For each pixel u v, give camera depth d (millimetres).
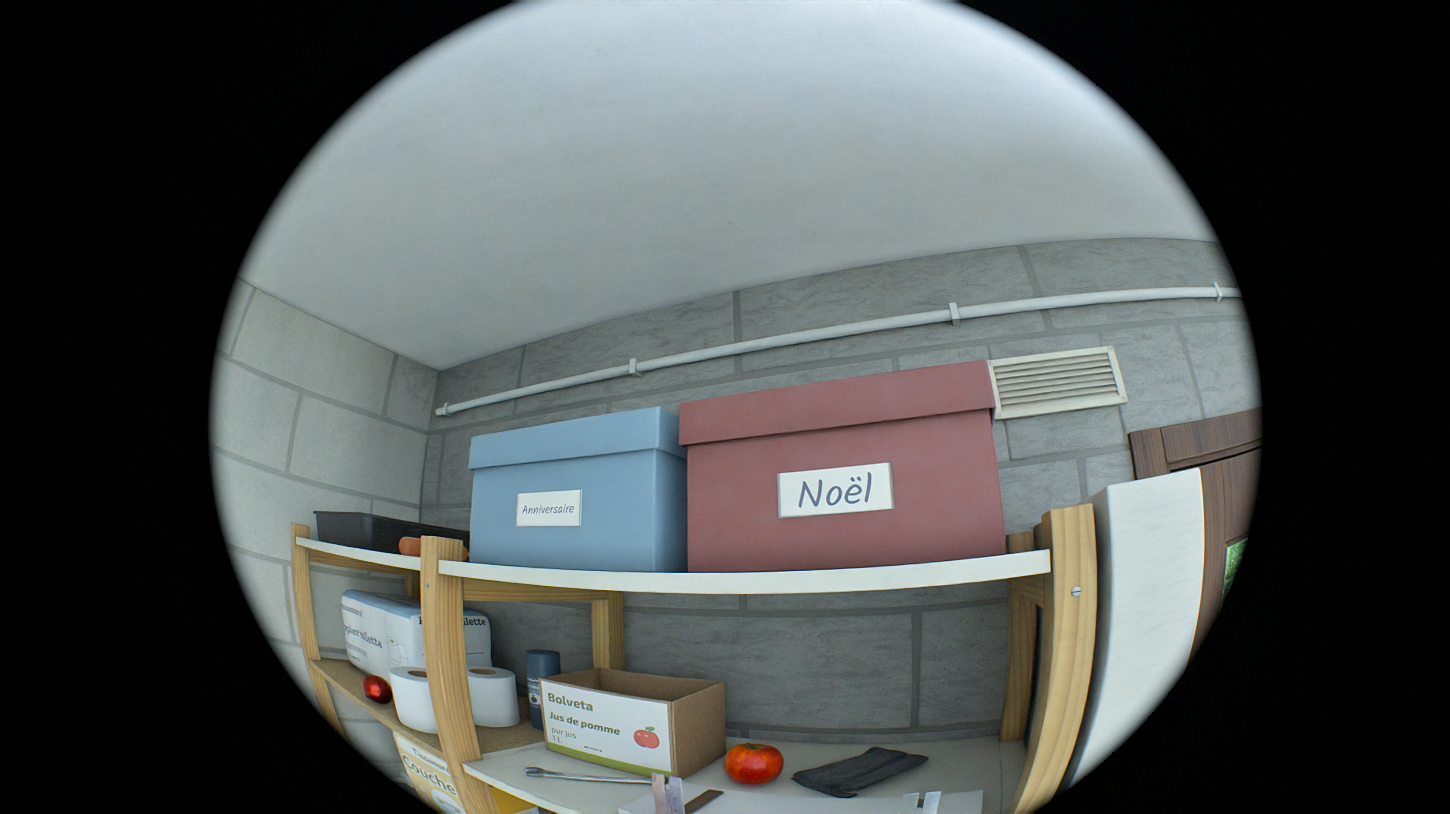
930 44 379
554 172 610
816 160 610
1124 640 248
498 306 963
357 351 1013
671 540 496
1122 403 622
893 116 515
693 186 664
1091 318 679
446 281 850
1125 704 225
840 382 438
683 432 482
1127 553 269
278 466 768
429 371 1231
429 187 590
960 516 373
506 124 501
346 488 947
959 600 653
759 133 561
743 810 384
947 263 804
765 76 463
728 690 737
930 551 375
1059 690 265
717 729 604
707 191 676
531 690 685
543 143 550
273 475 749
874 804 371
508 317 1011
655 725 525
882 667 664
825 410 436
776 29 385
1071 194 603
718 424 471
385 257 738
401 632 680
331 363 937
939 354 768
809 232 774
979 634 625
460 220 682
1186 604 230
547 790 416
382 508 1034
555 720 575
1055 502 638
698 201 698
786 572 377
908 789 419
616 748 531
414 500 1133
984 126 505
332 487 909
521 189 635
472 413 1150
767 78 466
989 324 749
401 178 552
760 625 754
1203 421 542
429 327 1020
